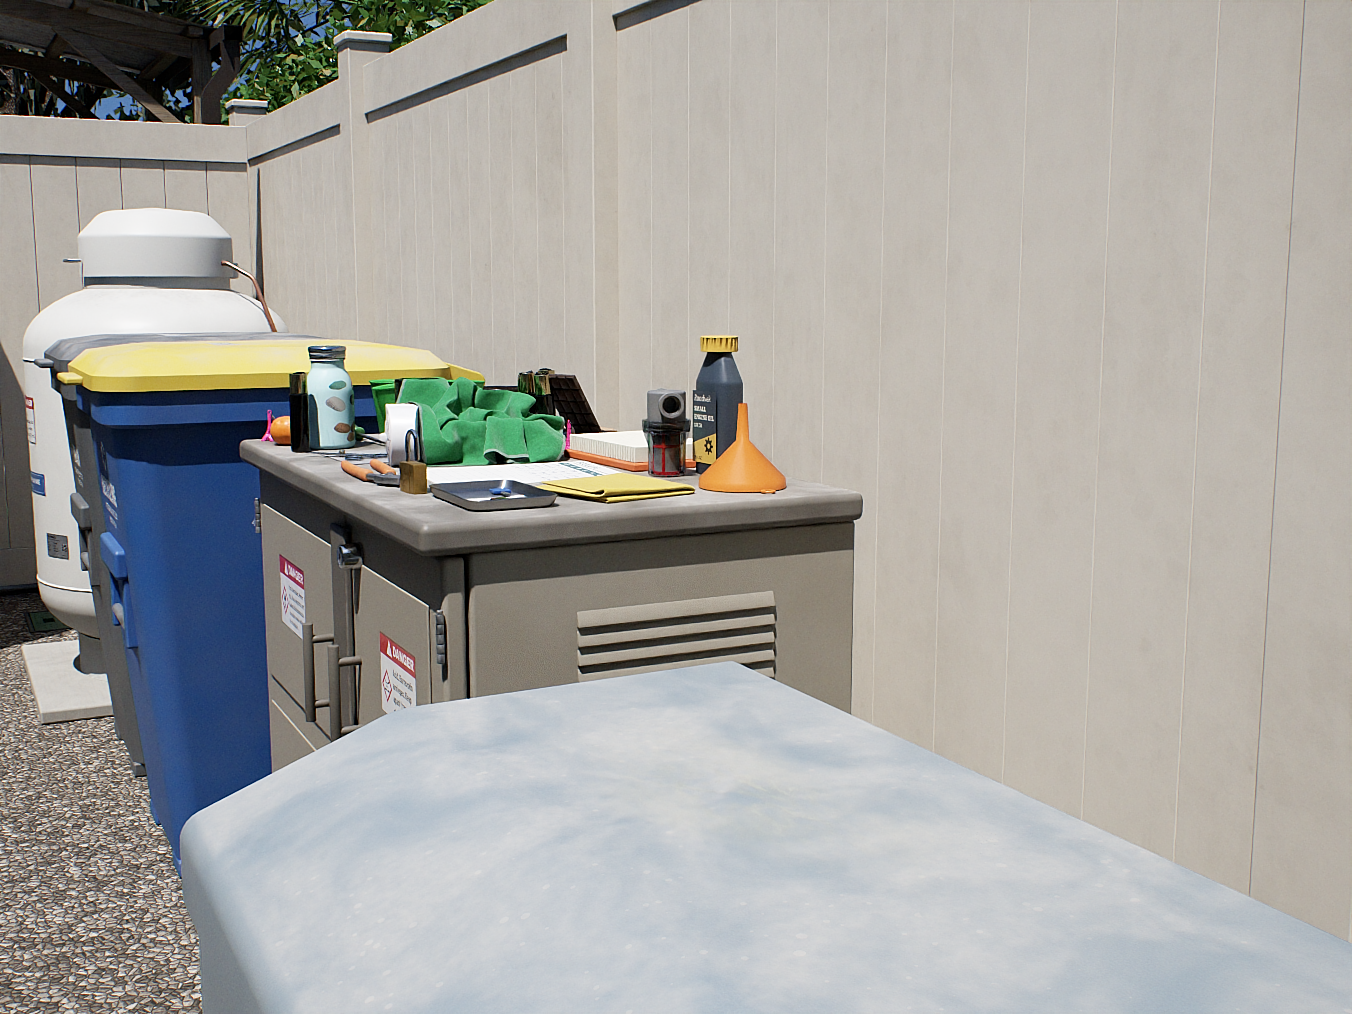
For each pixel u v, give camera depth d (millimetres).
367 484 2031
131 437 2733
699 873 1095
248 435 2816
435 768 1358
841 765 1334
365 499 1904
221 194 5766
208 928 1311
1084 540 1786
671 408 2095
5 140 5387
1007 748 1944
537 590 1775
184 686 2850
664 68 2685
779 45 2328
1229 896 1044
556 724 1468
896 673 2160
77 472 3636
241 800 1439
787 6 2299
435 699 1776
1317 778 1440
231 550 2842
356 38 4375
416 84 3953
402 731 1467
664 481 1963
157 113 6337
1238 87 1533
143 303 4075
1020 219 1849
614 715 1496
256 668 2908
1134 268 1682
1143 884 1066
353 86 4399
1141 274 1673
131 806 3349
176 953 2607
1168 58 1615
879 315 2136
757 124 2405
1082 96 1737
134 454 2740
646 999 929
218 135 5721
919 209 2034
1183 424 1632
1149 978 923
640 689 1590
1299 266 1418
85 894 2862
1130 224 1683
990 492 1939
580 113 2903
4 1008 2408
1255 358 1538
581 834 1175
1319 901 1448
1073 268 1771
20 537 5602
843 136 2186
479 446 2271
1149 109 1645
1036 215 1823
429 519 1722
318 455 2386
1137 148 1665
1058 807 1862
